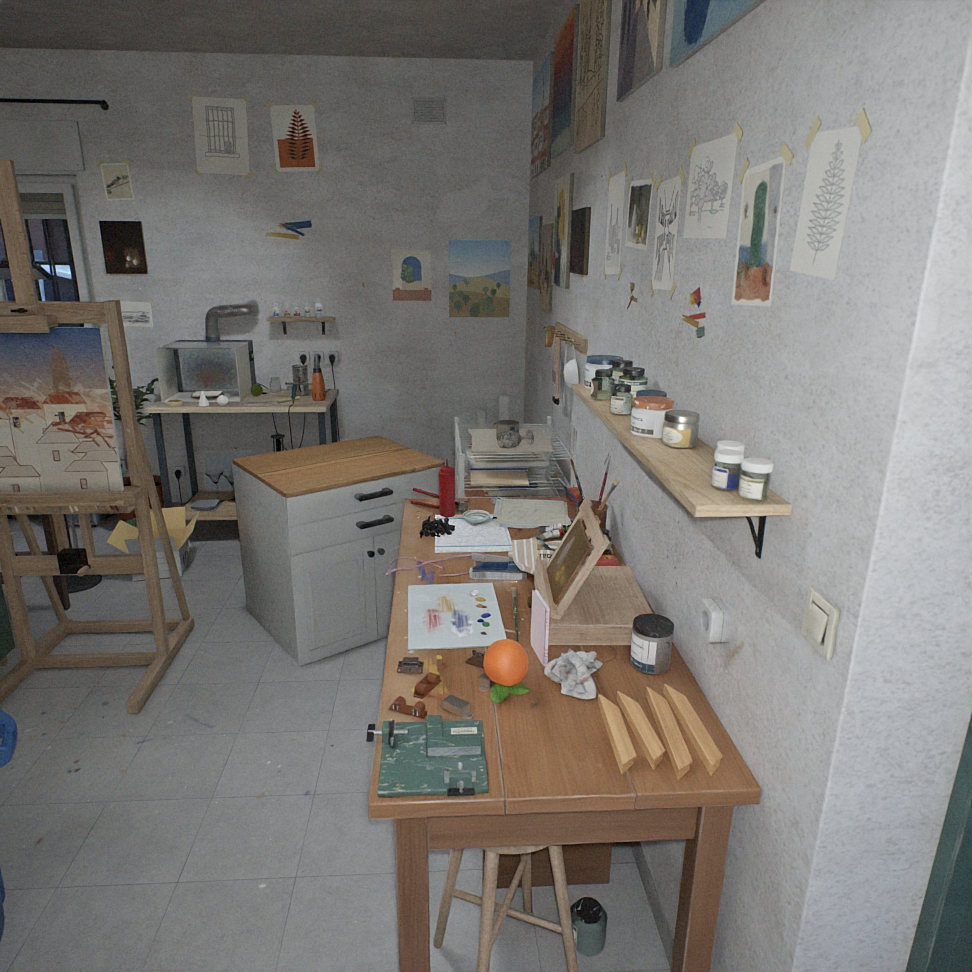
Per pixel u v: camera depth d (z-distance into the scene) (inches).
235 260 172.39
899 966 47.18
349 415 185.67
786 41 46.15
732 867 56.16
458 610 74.53
